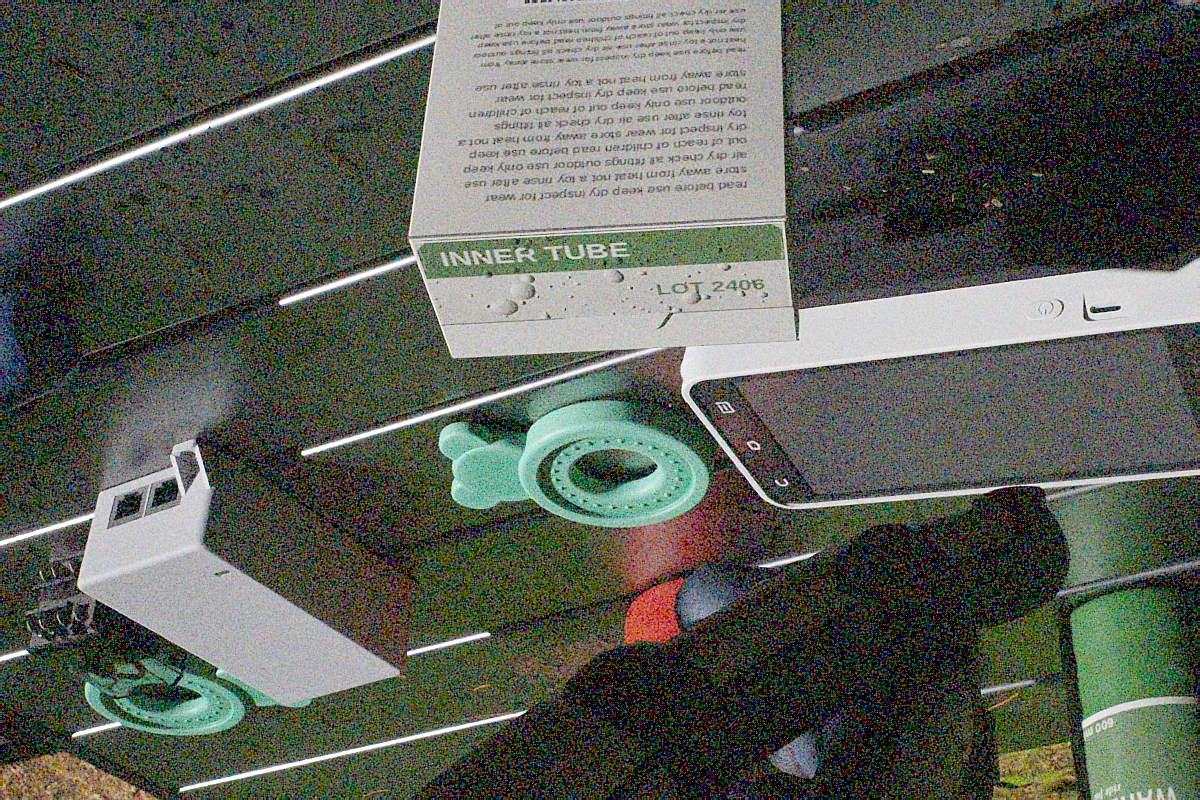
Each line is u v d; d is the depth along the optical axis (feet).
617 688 0.539
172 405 1.996
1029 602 0.620
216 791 2.908
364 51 1.579
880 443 1.752
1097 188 1.618
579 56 1.376
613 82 1.357
